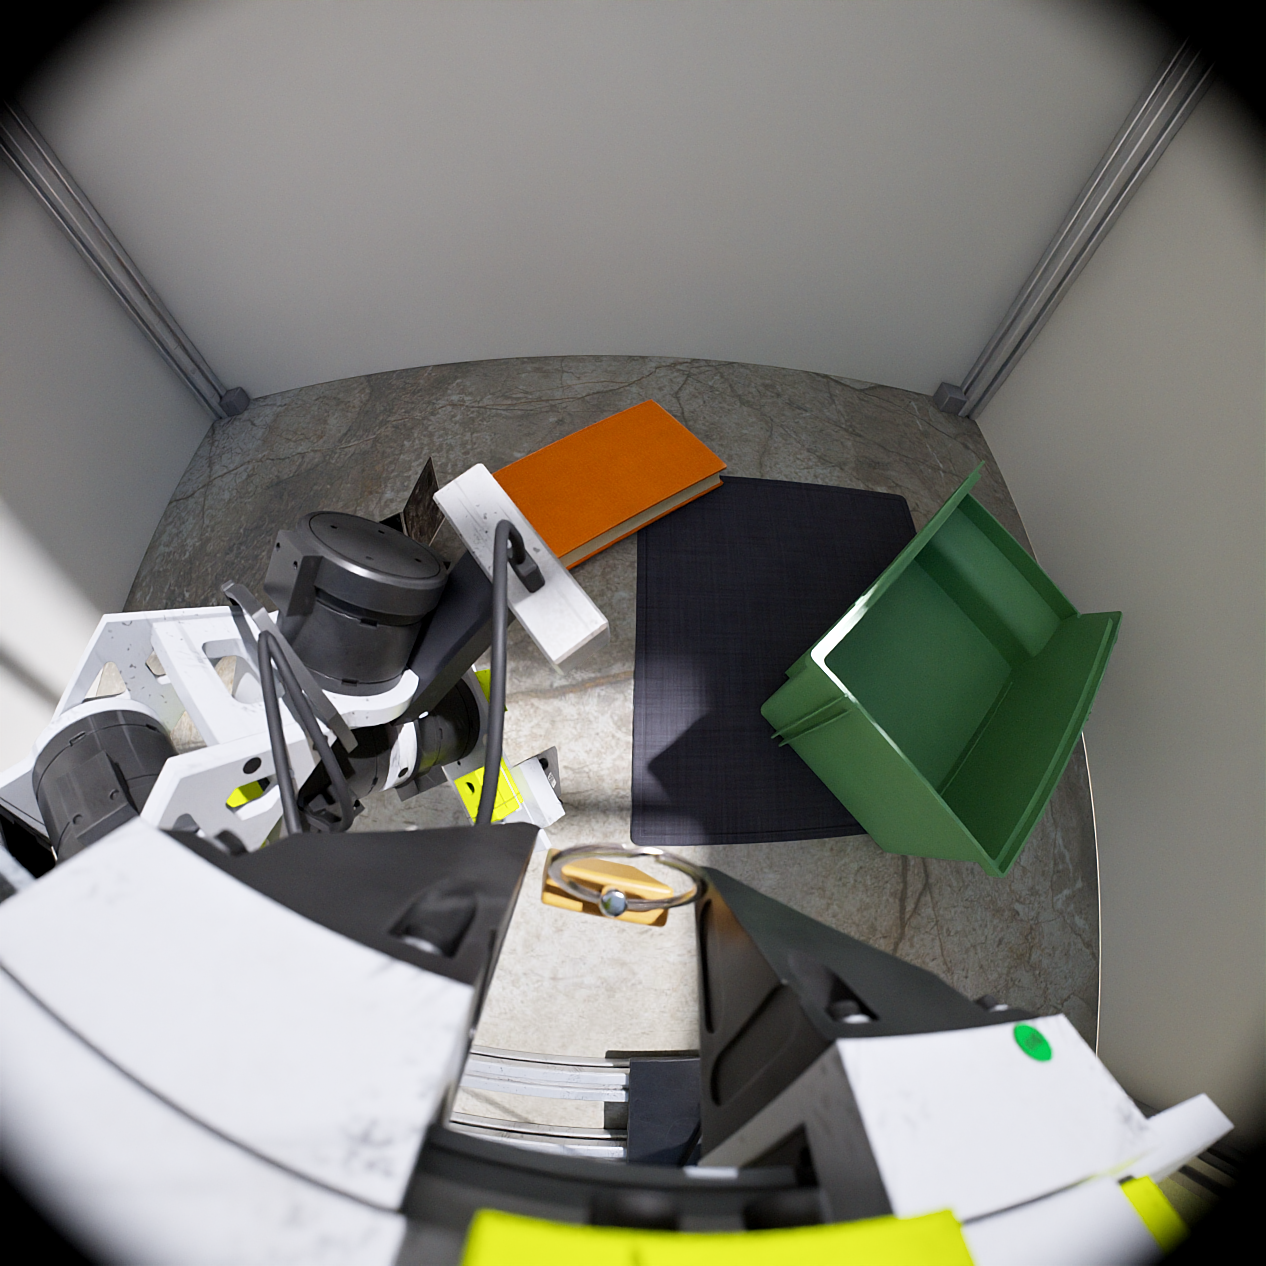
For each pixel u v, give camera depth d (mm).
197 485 547
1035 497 493
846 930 348
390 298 499
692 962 342
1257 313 150
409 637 161
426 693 191
